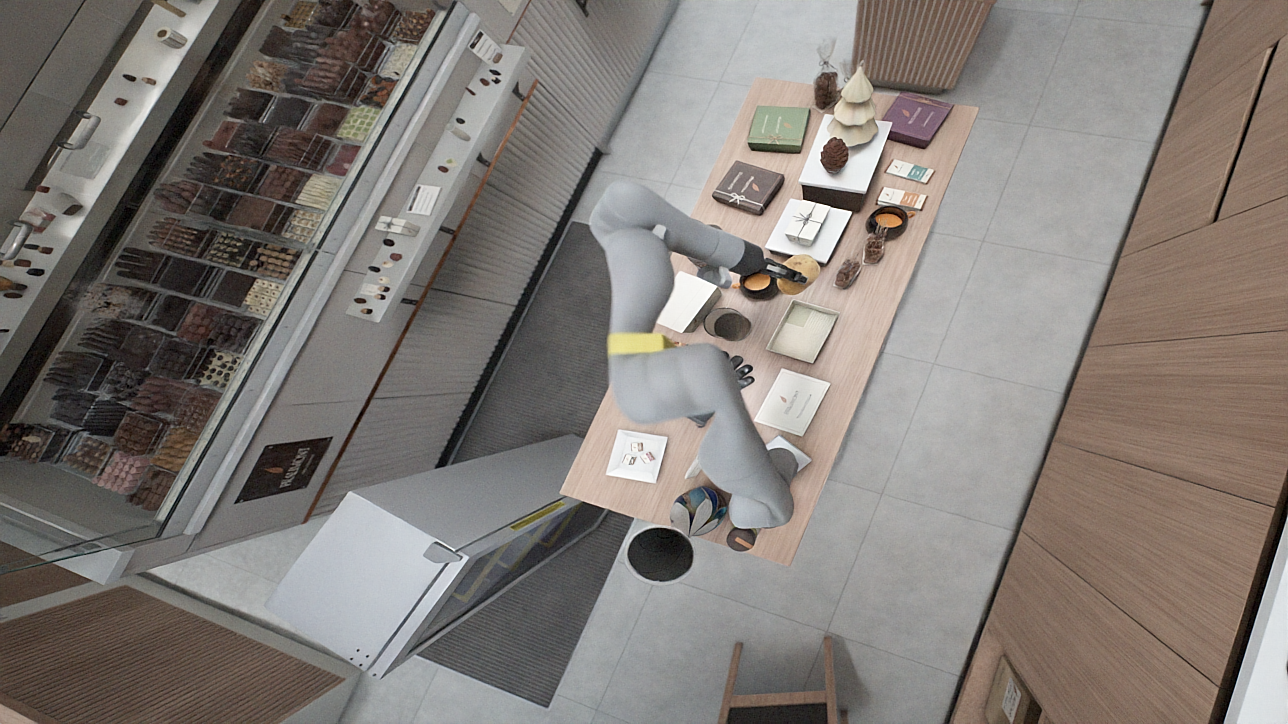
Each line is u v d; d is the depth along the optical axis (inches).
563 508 47.21
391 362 53.91
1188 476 36.93
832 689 52.04
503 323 69.28
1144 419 44.23
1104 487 45.69
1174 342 44.60
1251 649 27.46
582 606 65.57
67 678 56.91
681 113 76.43
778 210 37.91
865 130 30.36
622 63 70.73
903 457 63.21
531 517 42.95
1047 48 69.99
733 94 75.73
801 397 33.76
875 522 62.34
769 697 52.21
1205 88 57.58
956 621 59.17
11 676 55.62
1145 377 46.51
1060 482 53.01
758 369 35.99
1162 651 33.05
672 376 11.11
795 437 34.78
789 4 77.10
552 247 74.59
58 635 62.13
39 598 67.10
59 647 60.67
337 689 64.76
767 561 63.33
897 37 60.00
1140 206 60.97
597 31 63.21
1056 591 46.20
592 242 74.70
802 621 61.53
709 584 63.83
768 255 37.40
